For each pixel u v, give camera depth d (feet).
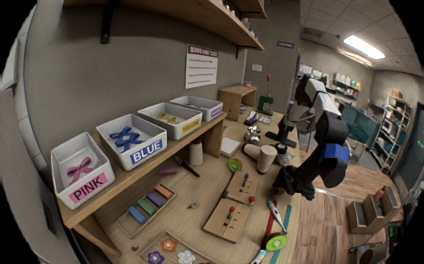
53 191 0.468
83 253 0.253
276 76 6.937
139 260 0.579
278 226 0.954
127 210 0.932
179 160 1.664
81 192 0.358
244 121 3.135
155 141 0.753
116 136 0.888
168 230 0.892
